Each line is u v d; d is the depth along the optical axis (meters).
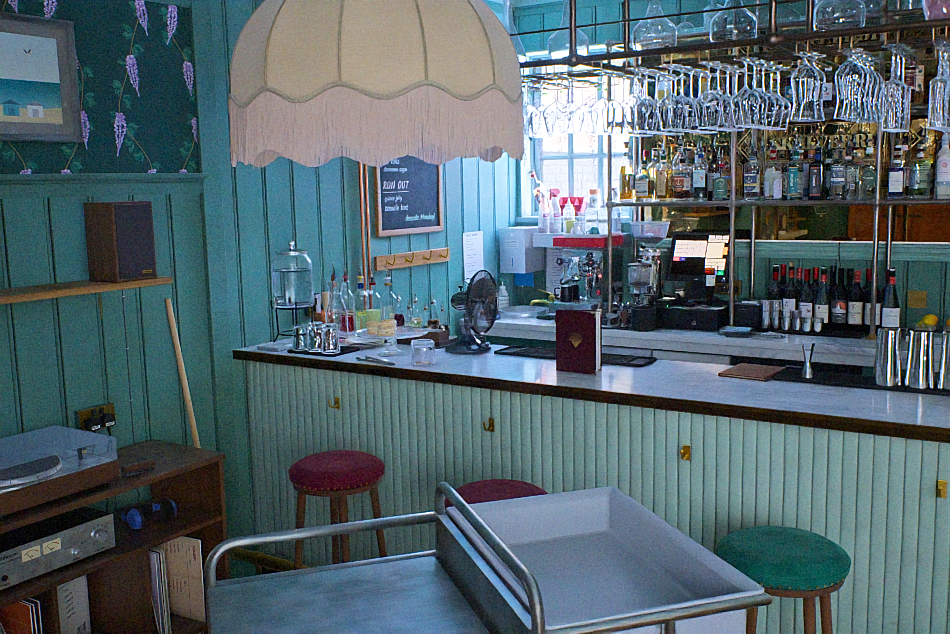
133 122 3.561
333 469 3.278
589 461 3.224
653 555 1.994
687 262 5.152
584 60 3.310
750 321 4.864
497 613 1.695
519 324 5.270
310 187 4.386
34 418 3.293
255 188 4.099
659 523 1.984
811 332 4.668
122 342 3.577
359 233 4.699
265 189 4.156
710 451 2.980
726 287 5.258
